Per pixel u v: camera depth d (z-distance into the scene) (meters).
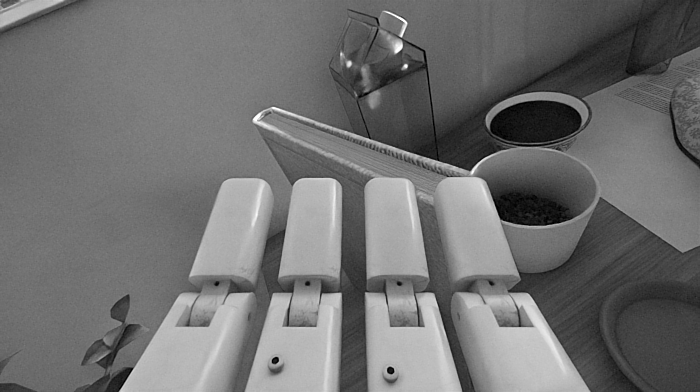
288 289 0.071
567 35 0.544
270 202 0.083
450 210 0.075
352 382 0.293
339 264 0.068
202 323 0.060
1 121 0.286
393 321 0.059
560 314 0.279
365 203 0.079
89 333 0.447
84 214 0.359
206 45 0.323
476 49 0.475
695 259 0.276
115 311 0.268
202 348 0.052
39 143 0.306
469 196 0.076
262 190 0.080
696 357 0.225
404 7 0.392
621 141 0.394
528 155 0.326
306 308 0.061
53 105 0.296
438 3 0.409
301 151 0.170
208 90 0.346
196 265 0.066
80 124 0.312
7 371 0.423
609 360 0.245
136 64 0.306
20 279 0.367
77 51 0.283
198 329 0.055
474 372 0.056
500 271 0.064
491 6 0.446
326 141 0.163
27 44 0.267
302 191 0.078
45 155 0.314
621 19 0.583
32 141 0.303
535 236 0.262
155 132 0.346
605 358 0.247
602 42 0.570
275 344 0.052
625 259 0.294
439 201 0.080
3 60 0.266
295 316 0.060
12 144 0.298
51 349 0.434
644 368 0.229
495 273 0.064
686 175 0.334
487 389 0.050
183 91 0.336
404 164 0.129
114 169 0.348
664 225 0.304
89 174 0.340
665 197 0.324
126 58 0.300
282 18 0.340
